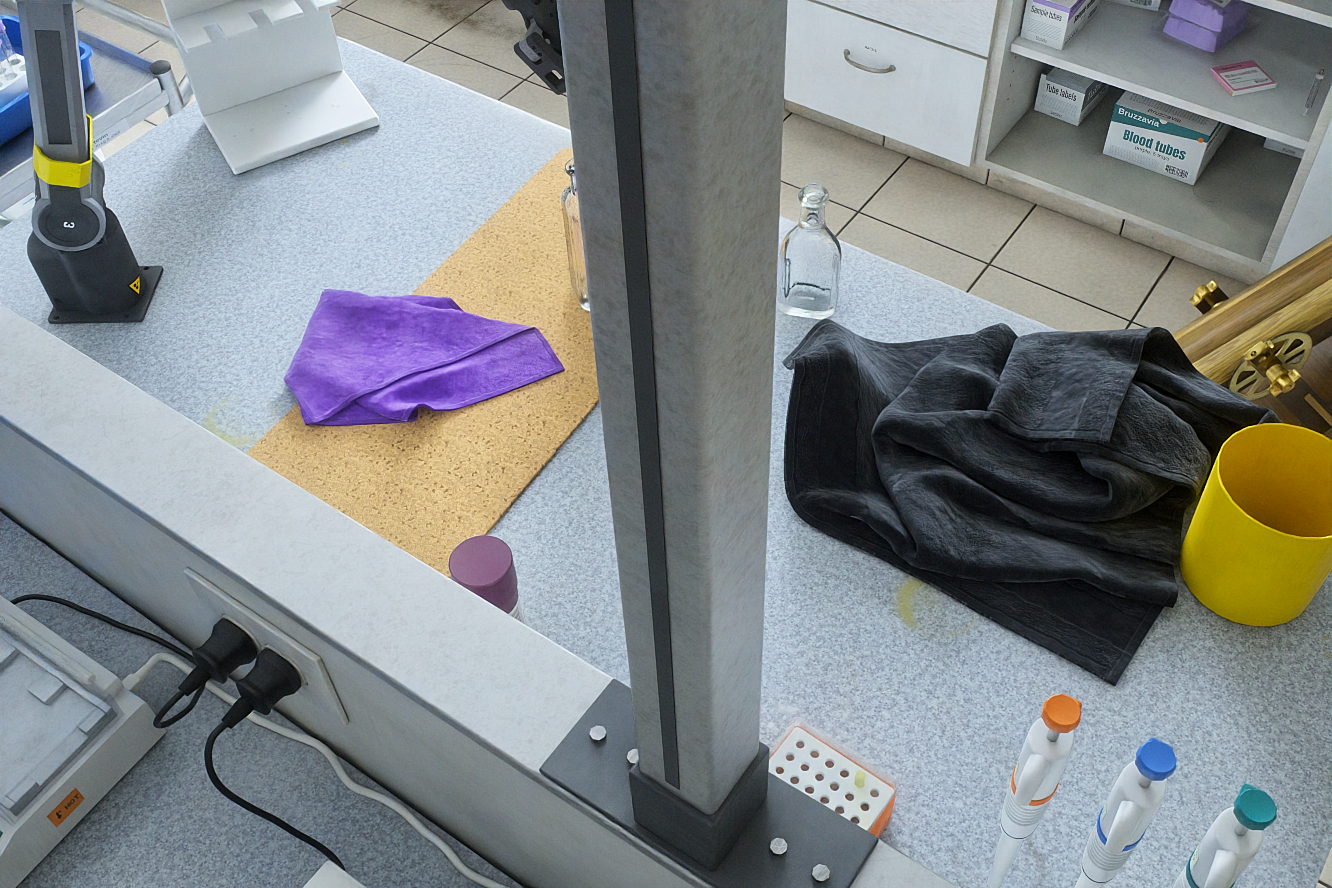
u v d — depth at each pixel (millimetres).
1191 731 945
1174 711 956
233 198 1382
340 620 767
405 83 1511
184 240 1339
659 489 445
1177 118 2500
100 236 1187
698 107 318
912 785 925
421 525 1085
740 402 422
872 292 1258
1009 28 2404
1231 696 962
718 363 393
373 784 937
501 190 1376
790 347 1212
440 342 1218
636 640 536
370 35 3228
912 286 1262
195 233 1346
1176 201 2523
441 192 1377
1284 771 922
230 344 1237
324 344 1214
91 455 857
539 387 1183
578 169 359
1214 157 2610
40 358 919
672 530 459
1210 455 1103
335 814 922
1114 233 2657
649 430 424
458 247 1318
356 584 784
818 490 1084
